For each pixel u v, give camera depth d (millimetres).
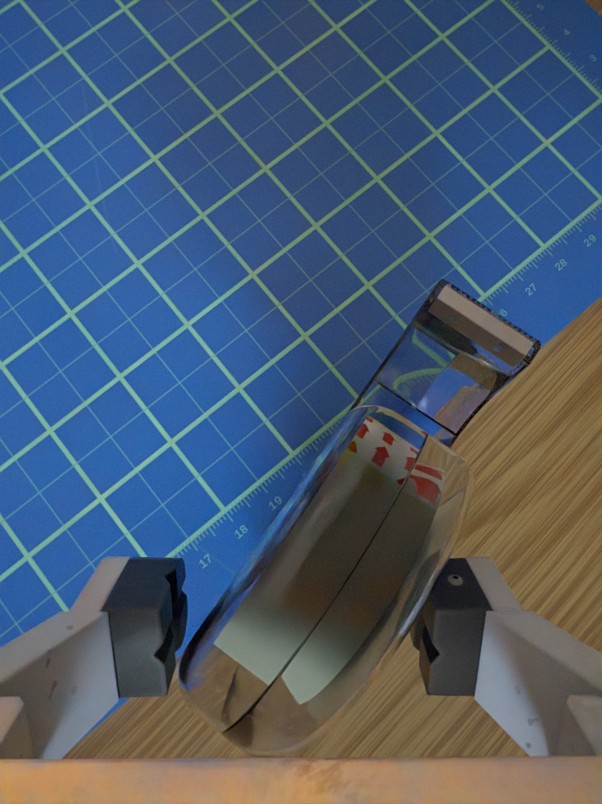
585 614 142
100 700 81
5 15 168
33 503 143
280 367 150
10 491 144
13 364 150
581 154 161
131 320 152
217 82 164
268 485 145
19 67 165
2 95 163
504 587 86
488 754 137
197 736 137
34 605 139
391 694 139
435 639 83
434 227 157
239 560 141
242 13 169
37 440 146
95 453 146
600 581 144
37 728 71
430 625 84
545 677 72
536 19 169
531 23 168
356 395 149
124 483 144
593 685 66
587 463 149
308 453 146
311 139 161
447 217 158
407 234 157
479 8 169
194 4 169
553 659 71
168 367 150
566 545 145
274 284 154
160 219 157
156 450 146
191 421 147
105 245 156
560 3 170
